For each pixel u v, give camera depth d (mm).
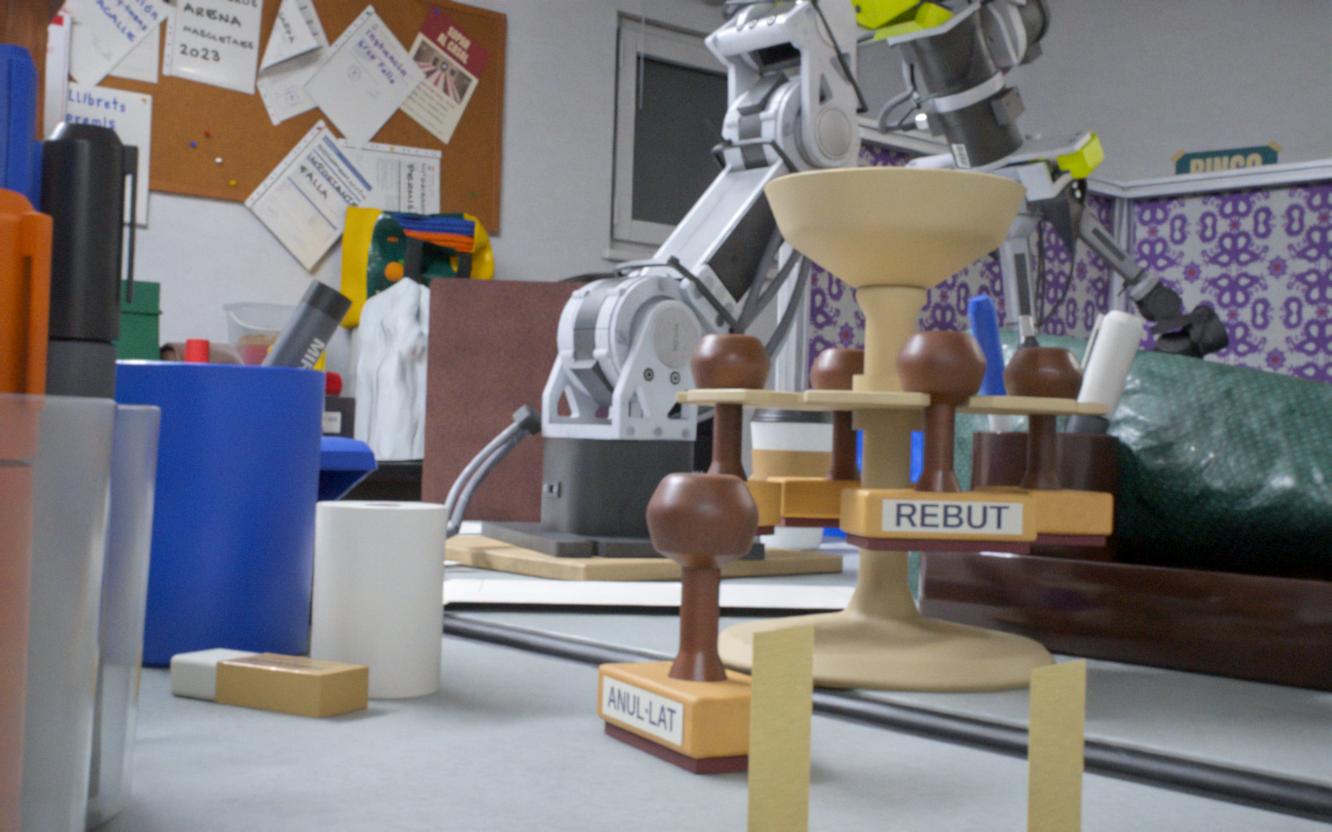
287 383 535
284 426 534
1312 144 4087
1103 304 3680
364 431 3630
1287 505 603
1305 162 3355
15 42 1800
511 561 895
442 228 3928
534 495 1394
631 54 4654
